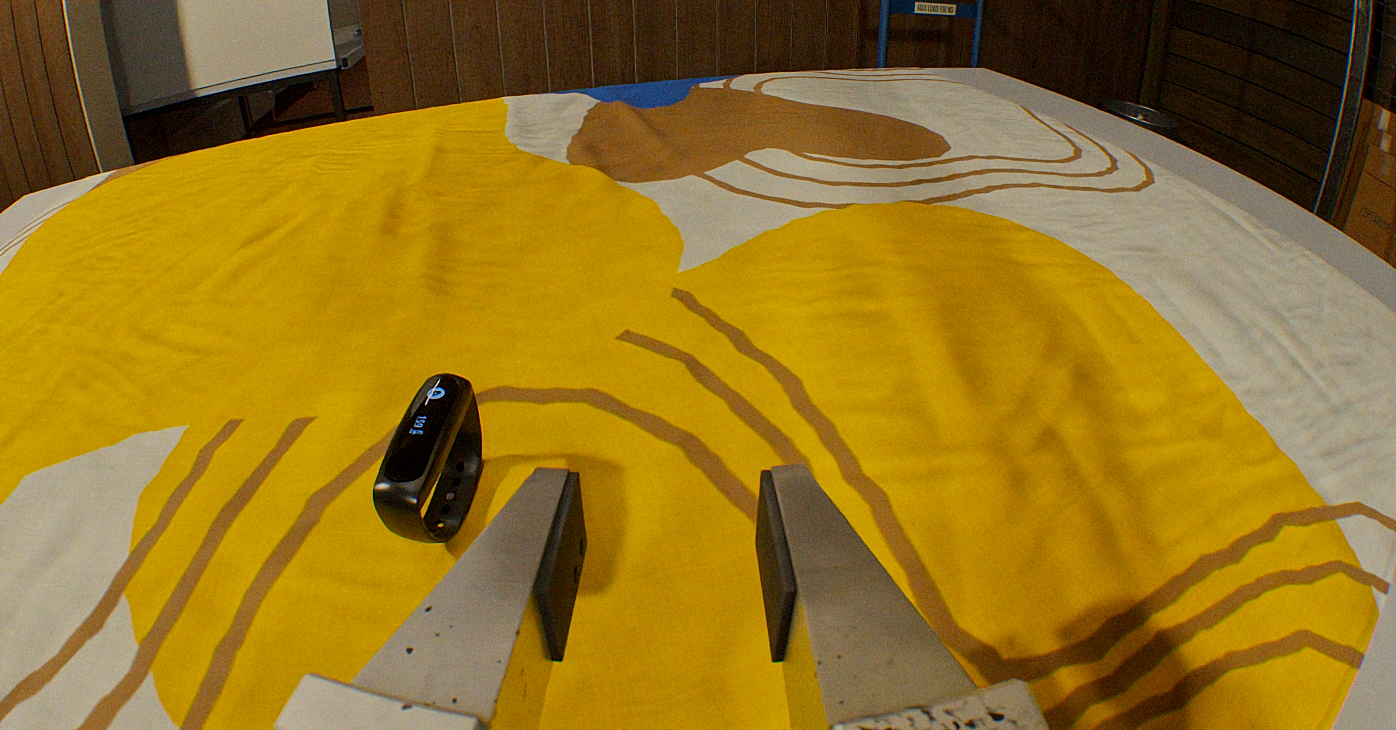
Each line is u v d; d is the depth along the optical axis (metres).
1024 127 0.646
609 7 1.494
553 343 0.305
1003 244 0.377
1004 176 0.495
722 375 0.277
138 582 0.144
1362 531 0.076
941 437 0.225
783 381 0.270
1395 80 0.699
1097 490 0.177
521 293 0.351
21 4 0.948
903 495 0.200
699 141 0.602
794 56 1.686
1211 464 0.165
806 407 0.252
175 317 0.322
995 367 0.261
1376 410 0.125
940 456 0.215
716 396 0.264
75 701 0.082
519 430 0.247
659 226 0.427
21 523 0.143
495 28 1.443
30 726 0.058
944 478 0.204
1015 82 0.908
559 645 0.077
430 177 0.529
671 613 0.165
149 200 0.537
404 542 0.189
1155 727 0.077
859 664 0.054
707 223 0.428
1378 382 0.140
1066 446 0.204
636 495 0.213
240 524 0.184
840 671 0.053
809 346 0.293
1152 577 0.130
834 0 1.637
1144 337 0.259
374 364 0.288
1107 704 0.095
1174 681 0.088
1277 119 1.423
